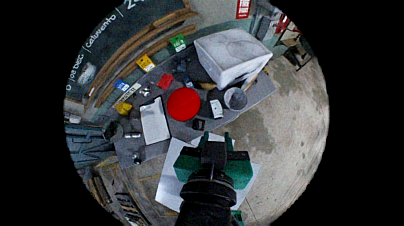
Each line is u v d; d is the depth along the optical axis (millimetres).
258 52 310
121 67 419
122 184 1425
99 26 124
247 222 745
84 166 1530
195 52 608
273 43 805
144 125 558
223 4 284
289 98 1116
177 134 504
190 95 447
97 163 1802
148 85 587
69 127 286
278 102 1164
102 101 494
